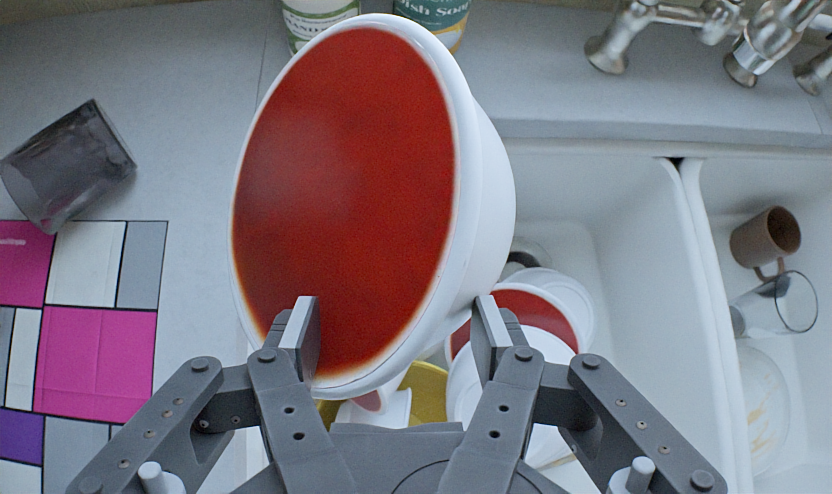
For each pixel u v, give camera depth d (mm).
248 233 222
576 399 120
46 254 355
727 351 425
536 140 487
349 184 176
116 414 312
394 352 146
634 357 566
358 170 173
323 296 175
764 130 481
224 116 425
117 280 354
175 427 97
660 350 509
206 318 351
